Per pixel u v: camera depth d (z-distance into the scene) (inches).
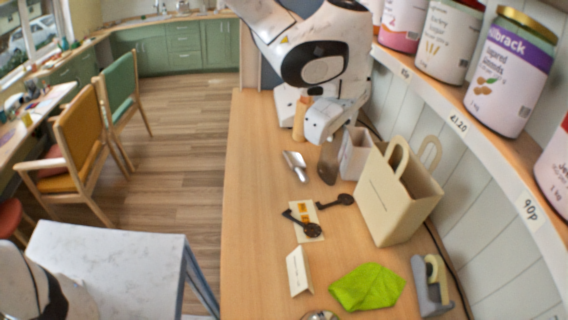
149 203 66.24
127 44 115.35
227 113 104.44
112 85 58.34
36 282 8.31
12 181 47.50
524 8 8.92
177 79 131.36
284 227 22.09
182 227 61.50
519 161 8.50
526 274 10.26
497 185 14.45
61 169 45.25
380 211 20.13
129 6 116.71
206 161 81.17
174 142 87.87
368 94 21.56
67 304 10.34
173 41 119.97
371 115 36.87
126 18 121.14
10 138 40.17
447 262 19.12
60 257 15.78
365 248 20.64
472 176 17.37
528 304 9.20
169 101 111.35
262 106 38.11
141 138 88.82
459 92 14.08
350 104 18.93
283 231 21.76
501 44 8.00
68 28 88.63
